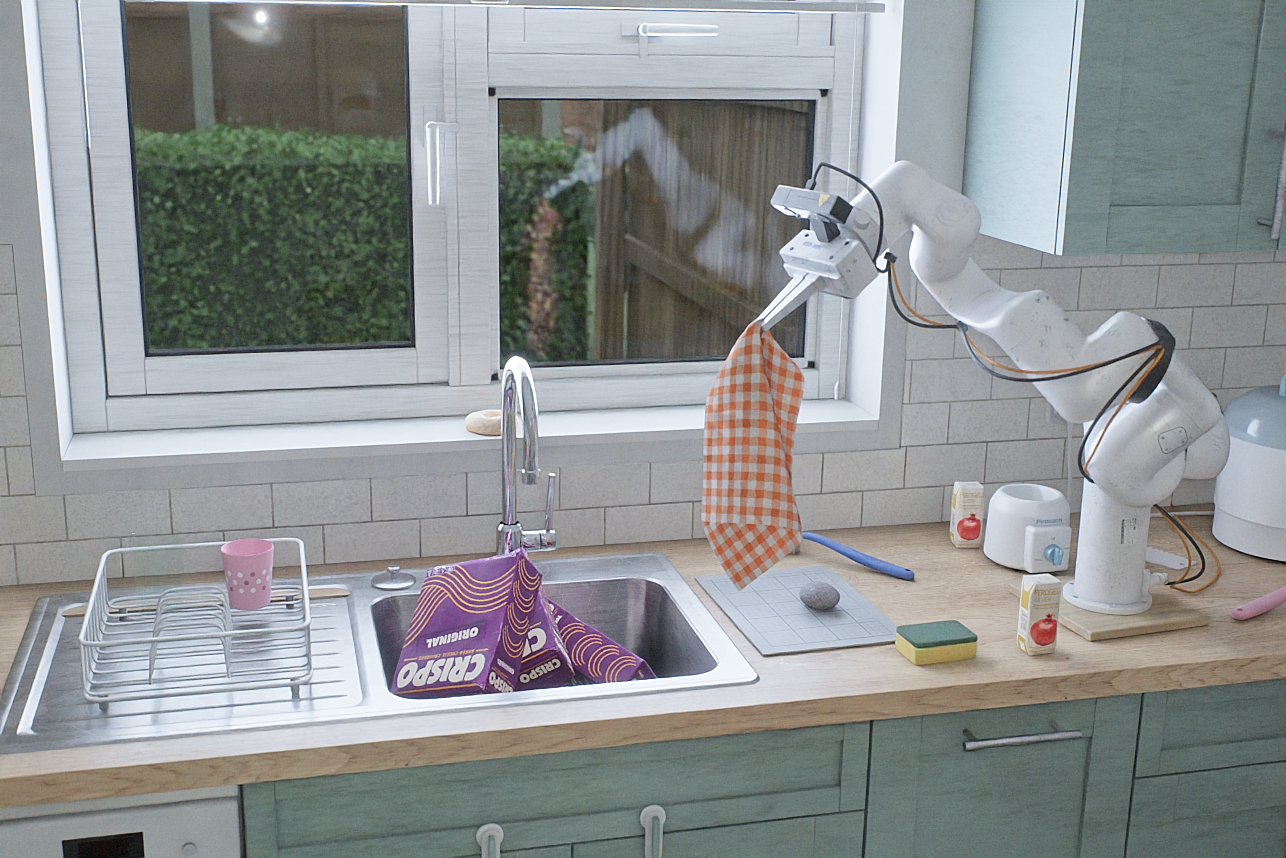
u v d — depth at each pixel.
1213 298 2.585
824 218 1.789
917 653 1.974
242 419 2.390
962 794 2.012
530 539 2.266
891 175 1.864
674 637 2.182
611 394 2.531
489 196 2.415
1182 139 2.140
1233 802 2.119
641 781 1.887
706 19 2.420
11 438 2.159
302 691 1.883
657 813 1.882
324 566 2.309
